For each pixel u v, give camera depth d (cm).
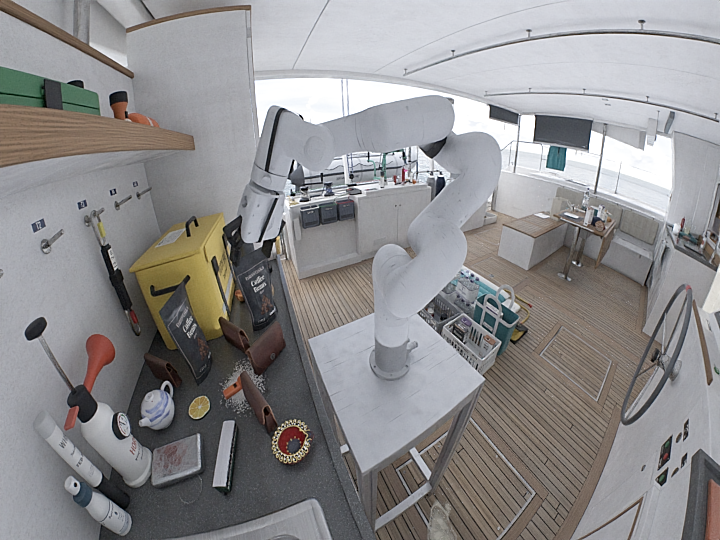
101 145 20.8
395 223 320.0
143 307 57.9
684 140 115.4
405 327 54.4
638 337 140.6
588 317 181.7
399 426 47.4
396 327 52.9
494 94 272.4
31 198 16.8
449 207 45.0
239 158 86.5
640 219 221.8
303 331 202.2
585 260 286.2
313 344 70.5
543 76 171.0
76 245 30.3
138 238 60.6
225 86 73.7
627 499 35.4
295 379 51.7
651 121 140.2
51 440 11.7
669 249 127.5
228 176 86.8
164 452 30.8
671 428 31.9
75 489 12.1
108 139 22.5
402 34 139.9
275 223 48.1
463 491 90.9
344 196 285.5
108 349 30.3
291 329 66.8
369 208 292.3
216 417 41.7
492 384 143.3
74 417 16.1
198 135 75.3
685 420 25.7
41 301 18.6
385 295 43.1
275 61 173.3
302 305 235.5
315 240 285.6
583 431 96.7
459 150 43.6
